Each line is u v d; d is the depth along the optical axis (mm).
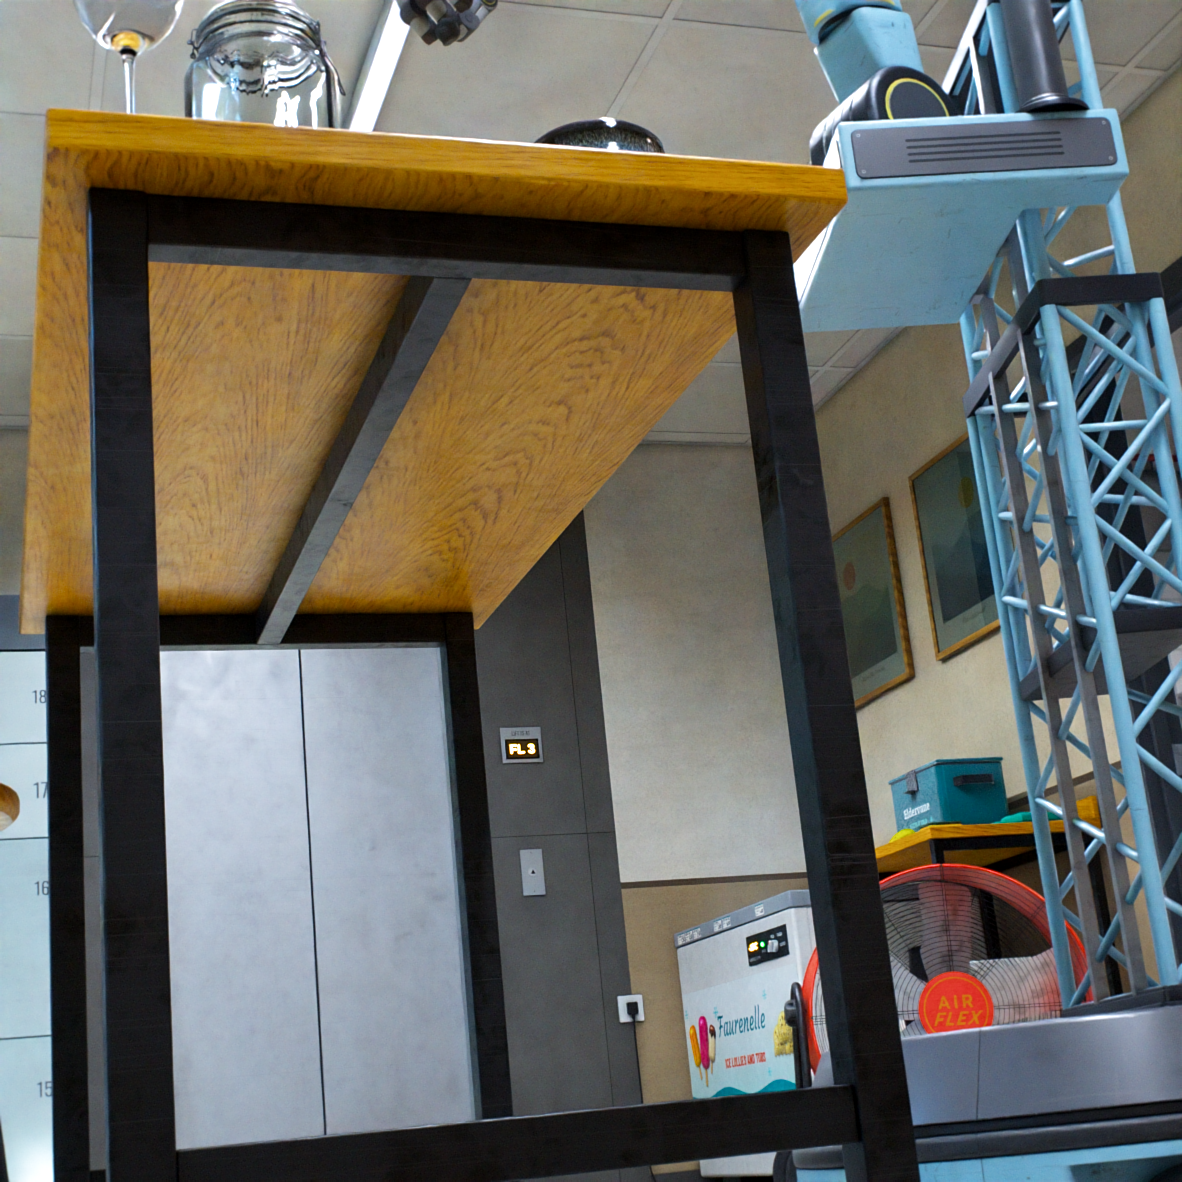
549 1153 1202
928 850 4855
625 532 6498
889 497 5960
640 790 6228
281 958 5826
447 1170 1179
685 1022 5966
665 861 6181
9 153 4361
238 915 5825
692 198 1403
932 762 5049
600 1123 1218
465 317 1566
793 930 5168
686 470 6647
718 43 4211
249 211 1336
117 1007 1142
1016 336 2028
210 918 5796
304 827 5971
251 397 1684
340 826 6008
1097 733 1887
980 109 2279
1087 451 4874
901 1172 1266
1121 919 1838
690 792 6282
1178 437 1907
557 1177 5762
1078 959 4178
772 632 6559
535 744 6154
